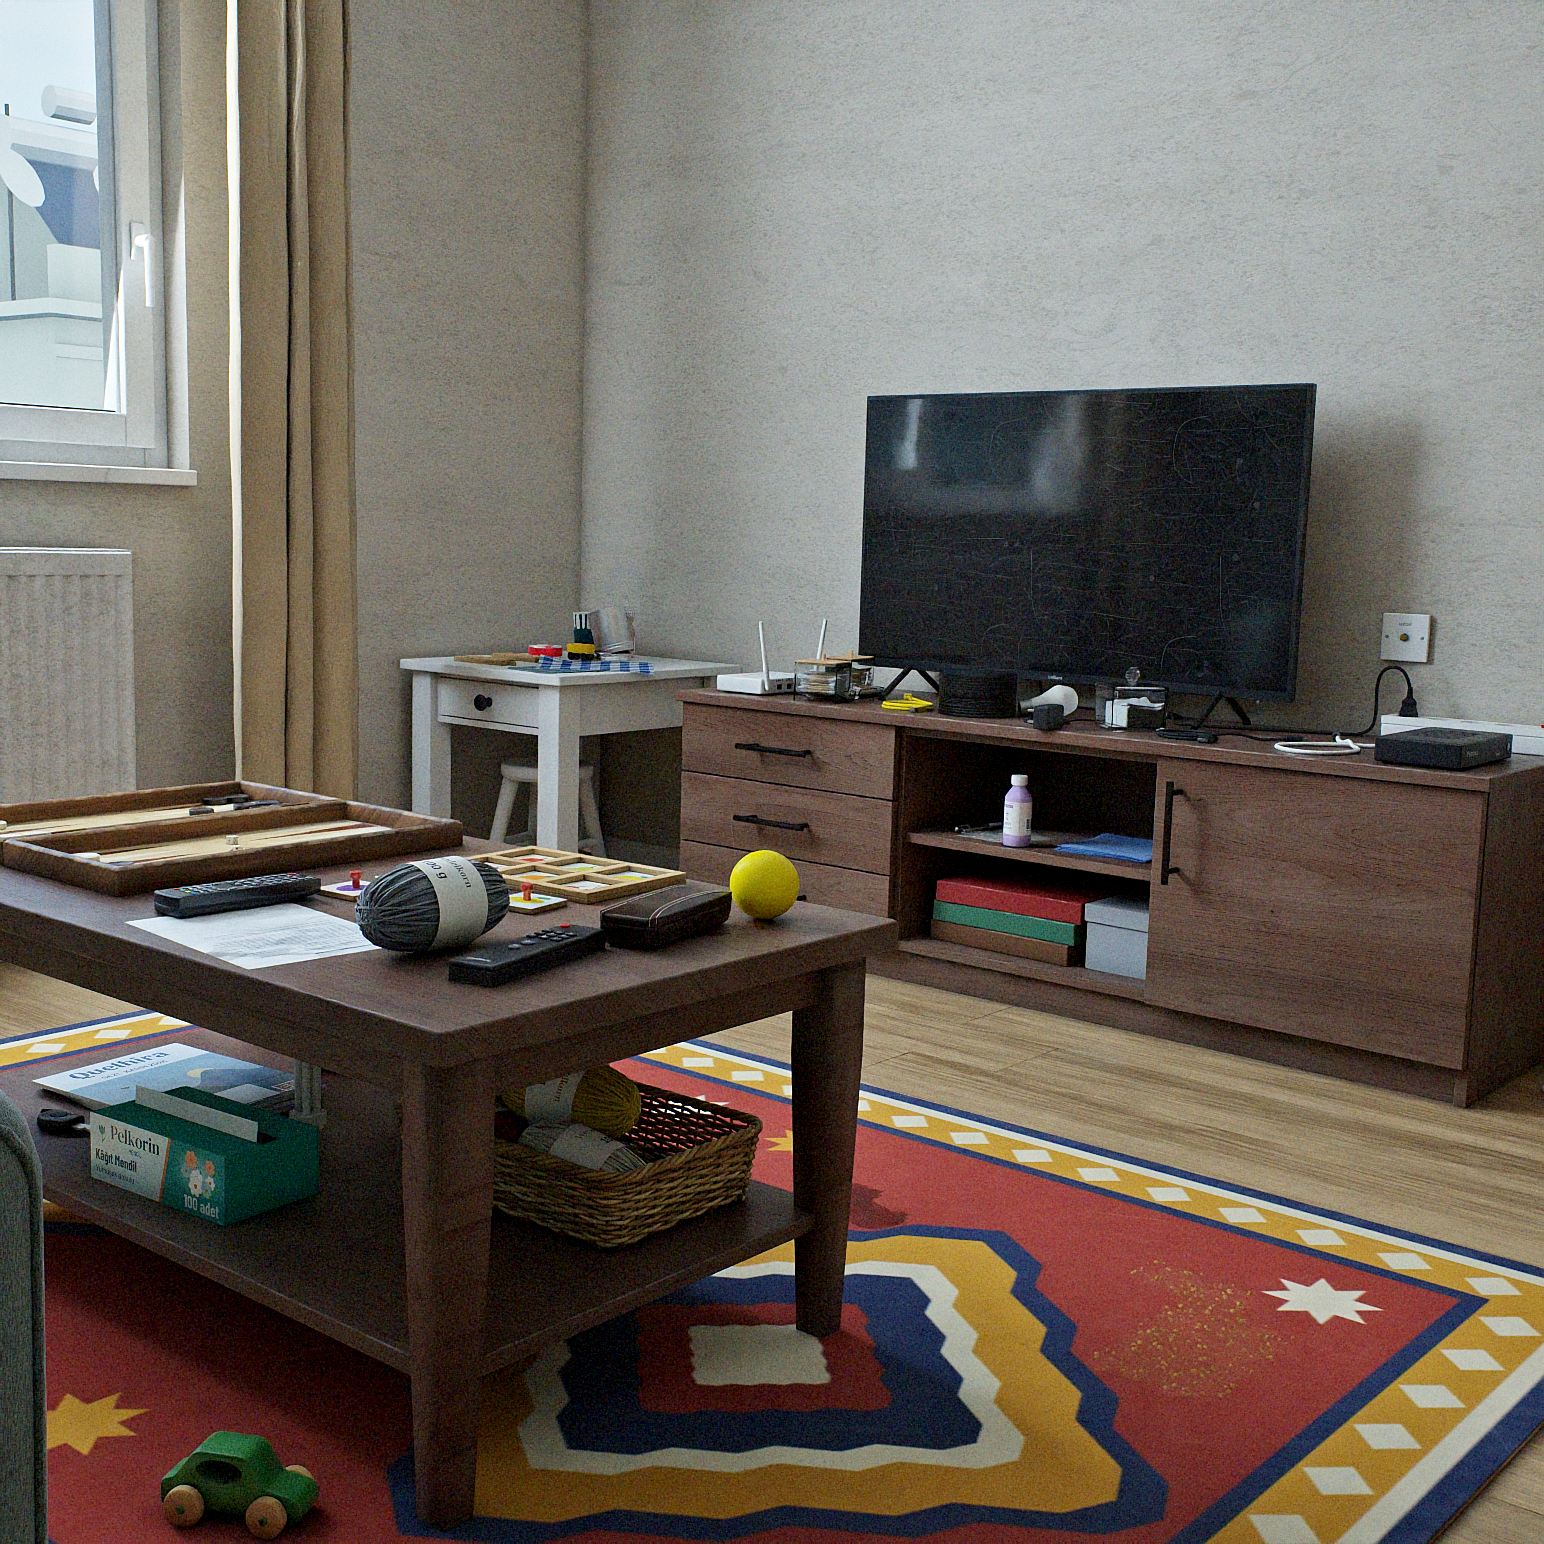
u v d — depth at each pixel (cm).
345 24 354.7
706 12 402.7
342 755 368.7
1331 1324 198.3
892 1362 186.0
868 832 341.8
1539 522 300.4
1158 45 335.8
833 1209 189.5
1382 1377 186.3
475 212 406.5
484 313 411.4
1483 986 277.4
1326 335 320.3
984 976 331.8
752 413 404.0
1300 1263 214.5
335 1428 169.8
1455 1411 179.7
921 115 369.5
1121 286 344.5
